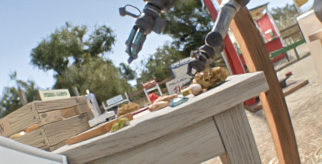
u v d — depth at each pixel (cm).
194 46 1704.5
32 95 1928.8
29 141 44.6
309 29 169.1
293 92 250.1
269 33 855.7
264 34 921.5
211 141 37.8
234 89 34.3
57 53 2266.2
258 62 91.1
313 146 106.9
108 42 2640.6
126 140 36.1
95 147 36.7
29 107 44.7
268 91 90.4
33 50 2615.4
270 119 93.3
